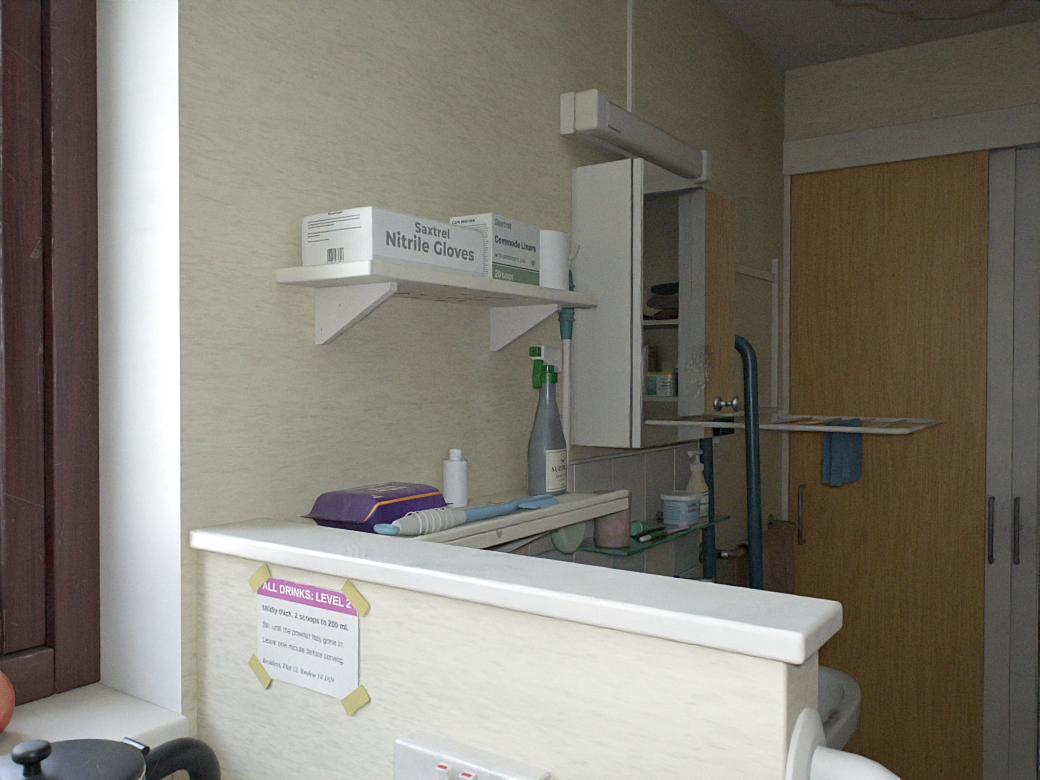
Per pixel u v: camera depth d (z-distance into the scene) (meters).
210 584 0.944
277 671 0.879
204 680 0.952
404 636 0.781
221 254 0.980
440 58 1.294
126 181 0.992
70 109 0.996
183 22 0.937
